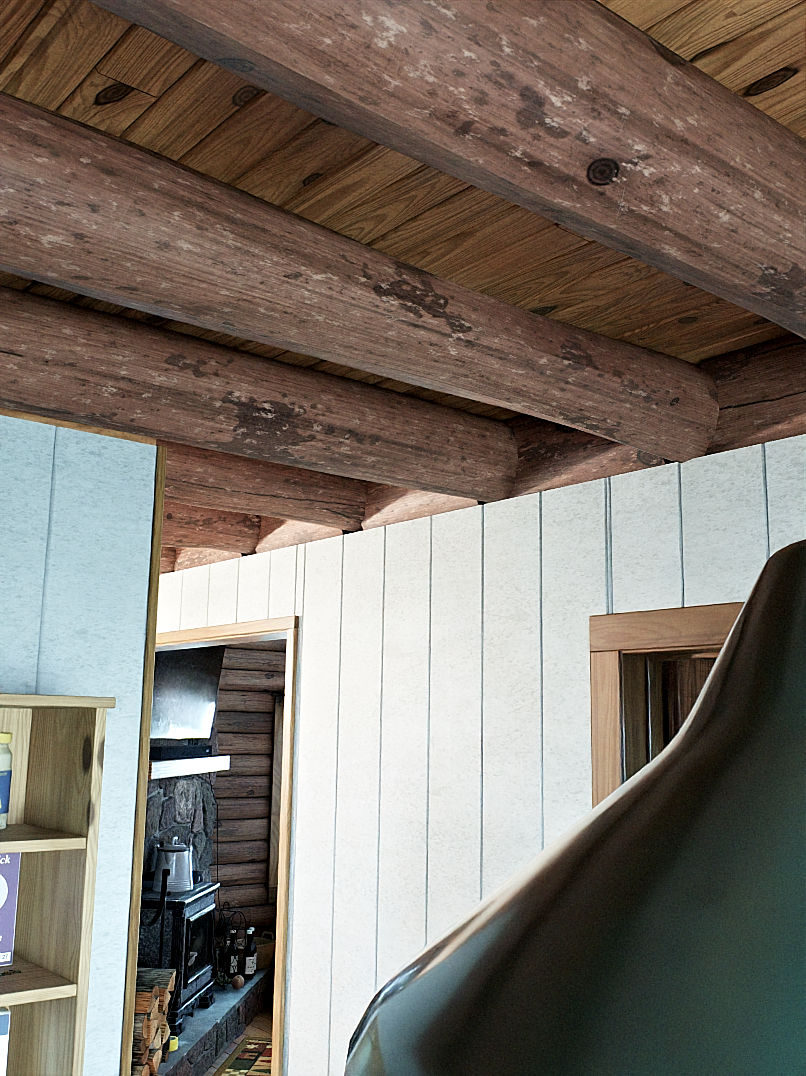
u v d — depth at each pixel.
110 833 2.084
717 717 0.296
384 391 2.487
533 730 2.537
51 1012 1.775
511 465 2.663
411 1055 0.247
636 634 2.330
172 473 2.757
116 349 2.009
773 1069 0.190
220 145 1.493
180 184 1.463
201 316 1.567
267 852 7.656
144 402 2.063
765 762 0.265
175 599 4.039
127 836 2.106
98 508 2.153
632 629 2.340
